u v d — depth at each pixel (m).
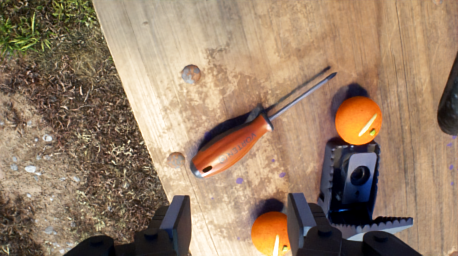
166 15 0.279
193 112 0.308
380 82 0.335
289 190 0.352
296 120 0.329
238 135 0.300
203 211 0.340
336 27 0.309
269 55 0.305
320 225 0.133
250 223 0.355
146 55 0.286
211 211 0.342
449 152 0.381
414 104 0.351
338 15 0.306
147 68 0.289
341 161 0.345
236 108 0.314
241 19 0.291
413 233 0.408
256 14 0.292
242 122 0.320
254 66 0.306
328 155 0.338
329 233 0.125
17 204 0.885
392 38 0.323
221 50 0.296
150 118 0.302
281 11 0.296
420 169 0.379
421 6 0.319
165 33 0.283
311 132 0.336
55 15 0.771
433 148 0.374
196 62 0.295
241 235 0.357
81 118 0.861
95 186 0.921
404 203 0.389
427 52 0.335
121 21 0.273
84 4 0.772
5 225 0.900
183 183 0.327
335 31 0.310
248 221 0.354
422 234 0.413
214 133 0.318
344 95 0.331
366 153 0.326
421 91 0.348
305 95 0.309
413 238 0.411
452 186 0.399
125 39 0.278
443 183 0.394
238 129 0.303
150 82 0.293
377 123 0.303
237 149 0.299
